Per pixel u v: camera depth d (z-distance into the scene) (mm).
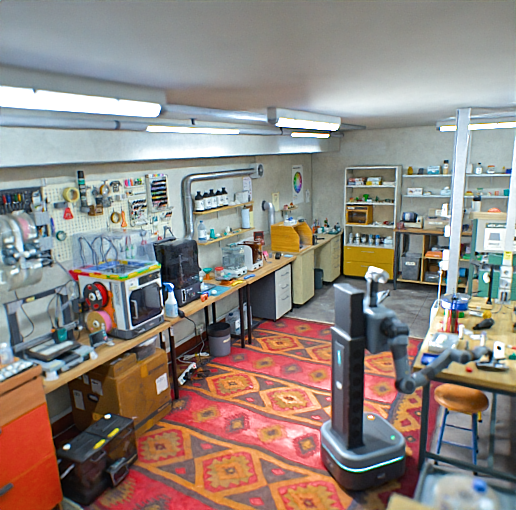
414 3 912
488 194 6015
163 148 3434
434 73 1800
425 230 6029
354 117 4102
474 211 3760
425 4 921
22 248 2754
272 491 2693
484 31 1161
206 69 1524
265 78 1757
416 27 1096
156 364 3378
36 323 3142
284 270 5384
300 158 6884
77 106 1582
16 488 2318
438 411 3440
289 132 4991
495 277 3791
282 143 5218
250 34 1099
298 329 5135
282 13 943
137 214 3816
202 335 4934
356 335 2517
